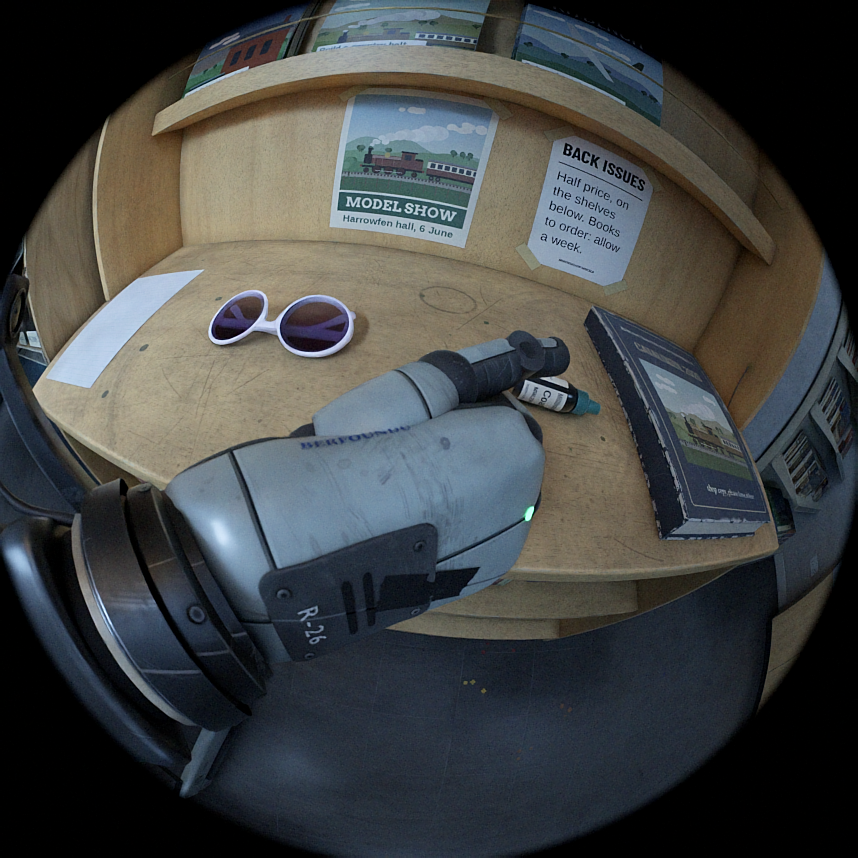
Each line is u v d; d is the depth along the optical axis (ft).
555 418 0.793
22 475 1.647
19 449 1.820
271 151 0.993
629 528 0.602
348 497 0.198
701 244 0.977
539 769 1.440
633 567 0.537
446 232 1.337
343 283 1.097
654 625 2.595
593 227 1.159
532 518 0.593
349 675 2.124
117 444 0.505
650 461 0.701
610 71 0.352
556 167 0.975
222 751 0.981
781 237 0.411
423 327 0.963
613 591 1.591
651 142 0.545
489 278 1.351
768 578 2.826
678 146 0.484
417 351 0.875
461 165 1.062
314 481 0.192
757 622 2.173
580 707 1.971
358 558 0.193
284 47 0.365
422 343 0.905
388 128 0.935
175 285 1.009
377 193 1.208
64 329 0.670
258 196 1.196
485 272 1.397
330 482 0.196
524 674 2.283
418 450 0.231
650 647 2.391
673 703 1.698
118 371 0.647
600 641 2.512
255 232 1.365
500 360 0.338
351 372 0.779
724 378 1.188
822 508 1.683
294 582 0.166
